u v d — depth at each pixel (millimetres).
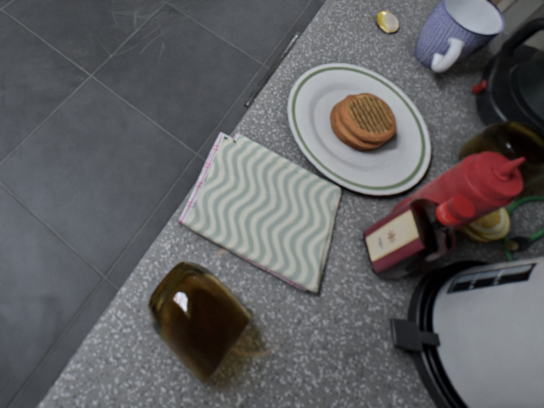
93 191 1505
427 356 521
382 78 745
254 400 498
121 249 1411
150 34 1902
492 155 508
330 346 534
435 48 741
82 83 1737
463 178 508
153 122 1670
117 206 1484
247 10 2029
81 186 1511
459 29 694
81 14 1929
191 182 1553
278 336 535
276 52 1908
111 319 529
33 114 1644
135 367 505
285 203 618
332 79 738
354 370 523
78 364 502
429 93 757
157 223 1465
